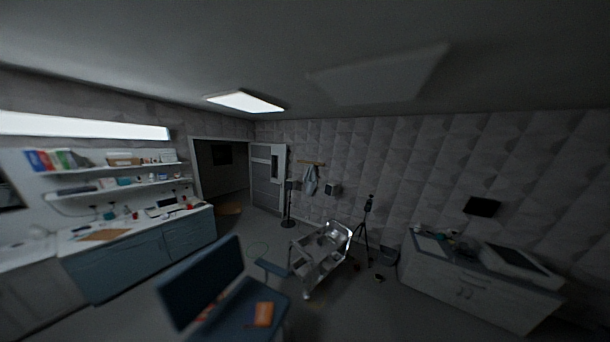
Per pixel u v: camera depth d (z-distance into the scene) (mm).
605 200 1055
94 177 1311
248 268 1669
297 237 2273
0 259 993
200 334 809
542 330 1245
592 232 1125
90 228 1264
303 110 1628
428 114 1462
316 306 1321
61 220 1221
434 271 1350
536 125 1137
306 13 416
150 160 1603
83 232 1209
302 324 1183
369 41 510
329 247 1546
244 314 914
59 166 1083
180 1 403
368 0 368
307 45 550
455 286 1293
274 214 2897
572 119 1046
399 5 376
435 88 854
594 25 398
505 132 1231
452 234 1589
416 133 1540
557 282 1010
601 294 1180
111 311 1190
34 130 1019
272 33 501
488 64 597
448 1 359
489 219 1395
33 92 1015
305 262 1710
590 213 1101
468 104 1094
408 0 362
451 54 551
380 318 1259
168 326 1119
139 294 1329
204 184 3348
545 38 451
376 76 703
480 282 1193
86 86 1193
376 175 1852
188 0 399
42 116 1034
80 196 1272
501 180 1305
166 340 1042
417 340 1128
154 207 1576
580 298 1230
